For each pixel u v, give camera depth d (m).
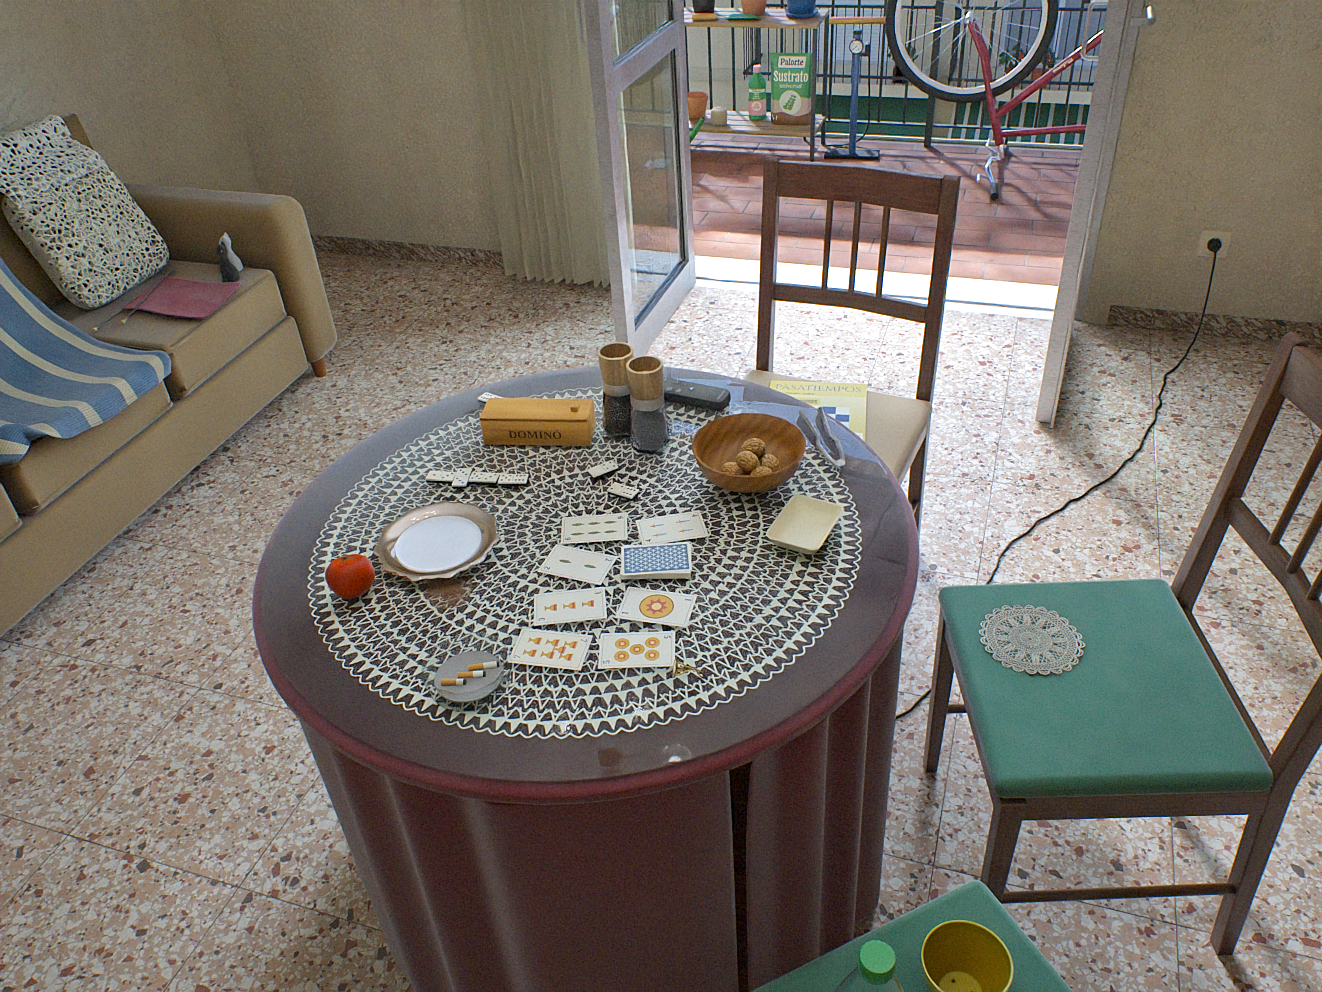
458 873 1.379
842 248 4.038
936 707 1.971
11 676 2.455
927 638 2.374
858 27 4.491
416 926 1.531
